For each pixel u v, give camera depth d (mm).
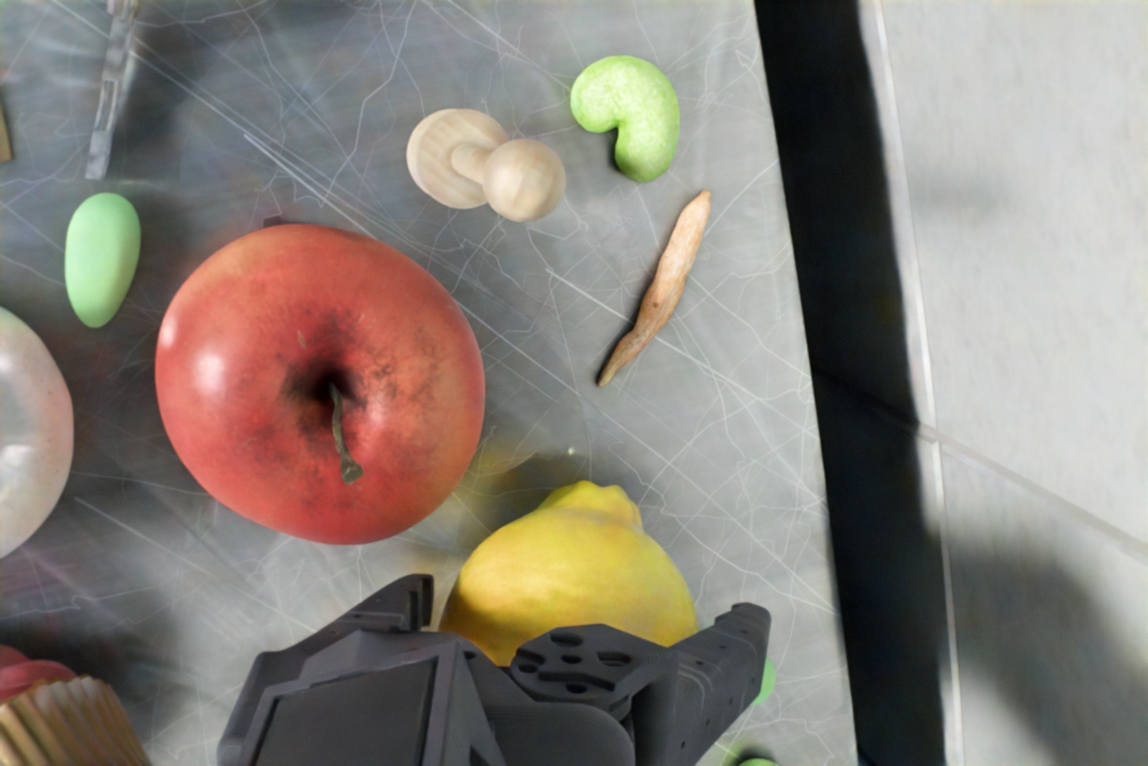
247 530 299
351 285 242
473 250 296
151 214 279
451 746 157
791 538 329
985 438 324
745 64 300
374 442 246
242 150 280
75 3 265
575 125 295
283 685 182
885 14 322
